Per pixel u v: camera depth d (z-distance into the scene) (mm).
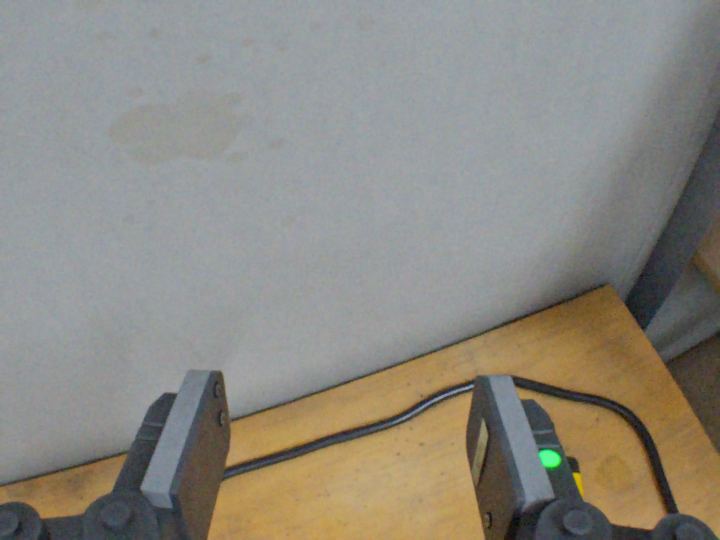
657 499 317
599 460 340
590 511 76
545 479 85
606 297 418
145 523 73
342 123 218
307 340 335
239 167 217
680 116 291
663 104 277
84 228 210
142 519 74
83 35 151
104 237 218
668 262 402
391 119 225
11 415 288
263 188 230
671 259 397
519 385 375
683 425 347
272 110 202
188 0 156
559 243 352
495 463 95
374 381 390
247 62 182
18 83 152
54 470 358
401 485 343
